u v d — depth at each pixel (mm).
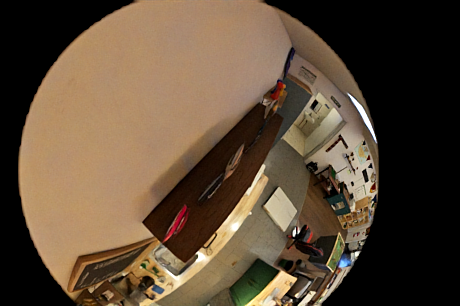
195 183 450
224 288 1418
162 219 393
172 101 168
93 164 114
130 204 257
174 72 124
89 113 72
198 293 1376
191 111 228
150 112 150
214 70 175
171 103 170
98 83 58
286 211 1959
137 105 123
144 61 79
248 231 1949
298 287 676
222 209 408
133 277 873
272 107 501
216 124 381
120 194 203
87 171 108
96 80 53
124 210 246
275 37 149
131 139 153
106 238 227
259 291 796
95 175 125
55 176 56
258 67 294
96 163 118
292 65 1005
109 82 68
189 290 1414
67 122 50
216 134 447
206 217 397
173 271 1031
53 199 55
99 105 77
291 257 1538
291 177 2389
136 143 167
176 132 239
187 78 151
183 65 123
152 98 134
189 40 85
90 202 134
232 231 1188
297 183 2315
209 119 316
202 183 450
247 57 200
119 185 187
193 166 476
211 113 301
